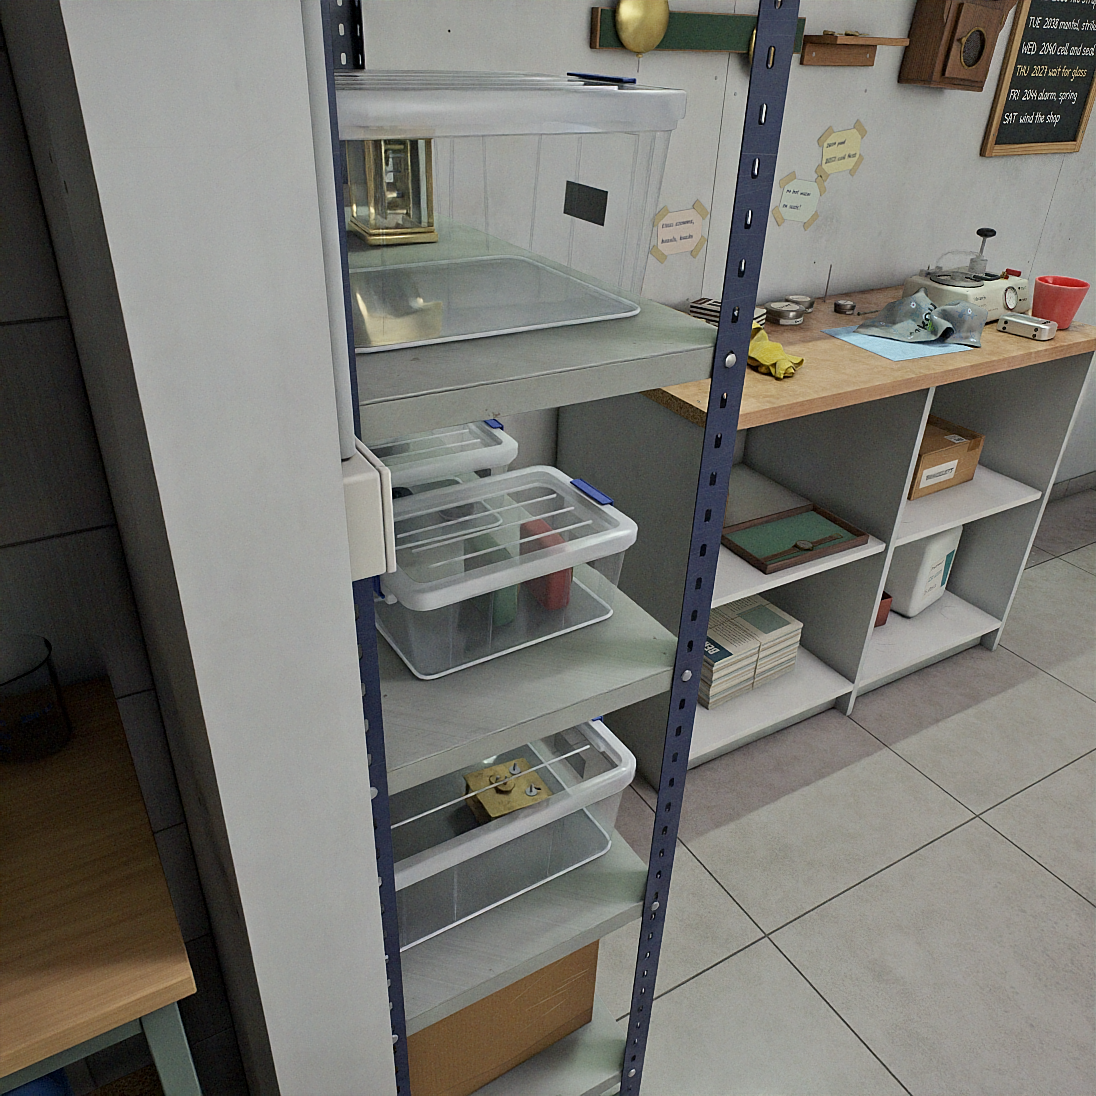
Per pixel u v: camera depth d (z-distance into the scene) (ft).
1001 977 5.246
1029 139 7.671
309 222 1.480
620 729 6.689
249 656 1.791
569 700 2.892
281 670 1.845
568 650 3.124
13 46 2.021
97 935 2.176
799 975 5.214
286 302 1.519
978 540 7.906
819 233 6.960
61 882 2.305
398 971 3.025
